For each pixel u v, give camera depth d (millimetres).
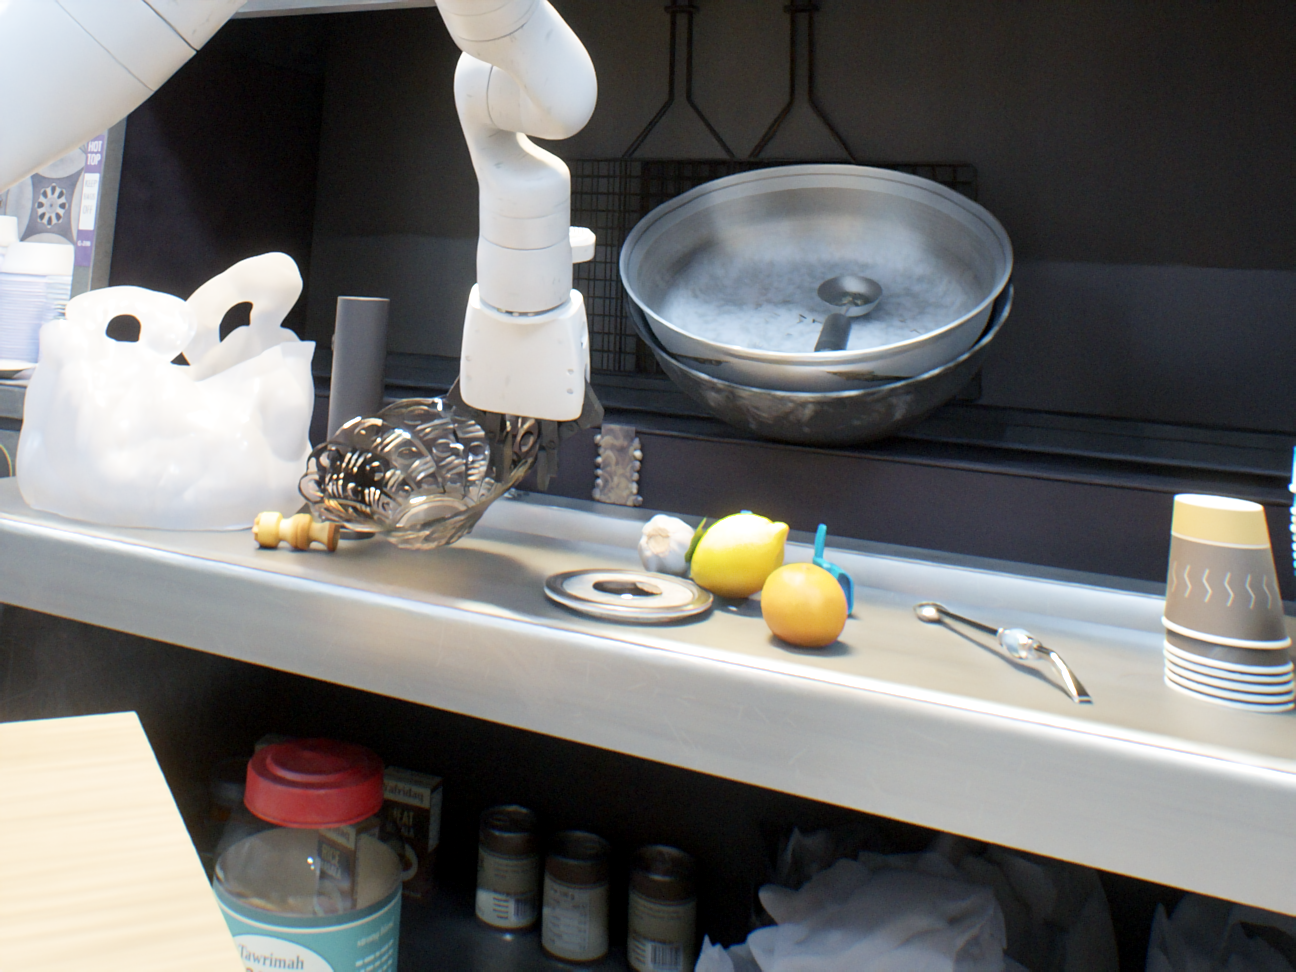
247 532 1111
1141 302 1274
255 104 1659
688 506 1160
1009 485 1040
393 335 1674
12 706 1269
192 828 1399
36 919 579
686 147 1533
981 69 1390
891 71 1435
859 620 924
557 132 874
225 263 1591
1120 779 704
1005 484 1042
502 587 964
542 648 874
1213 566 787
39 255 1817
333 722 1588
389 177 1725
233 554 1025
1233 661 768
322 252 1753
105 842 658
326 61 1814
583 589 934
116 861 638
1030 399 1304
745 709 804
